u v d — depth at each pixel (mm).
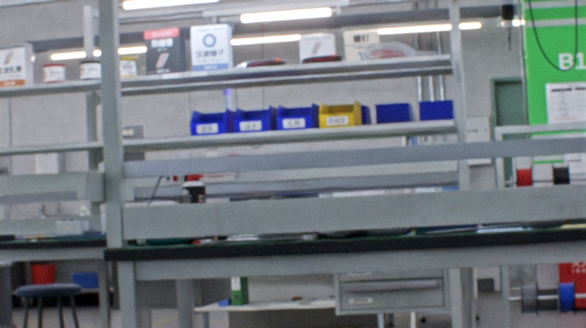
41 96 12779
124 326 2932
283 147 12286
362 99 12151
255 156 2898
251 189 5492
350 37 5700
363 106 5523
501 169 5147
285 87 12298
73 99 12711
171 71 5334
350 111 5432
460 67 5329
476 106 11942
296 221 2849
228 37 5320
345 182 5414
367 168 5389
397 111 5494
